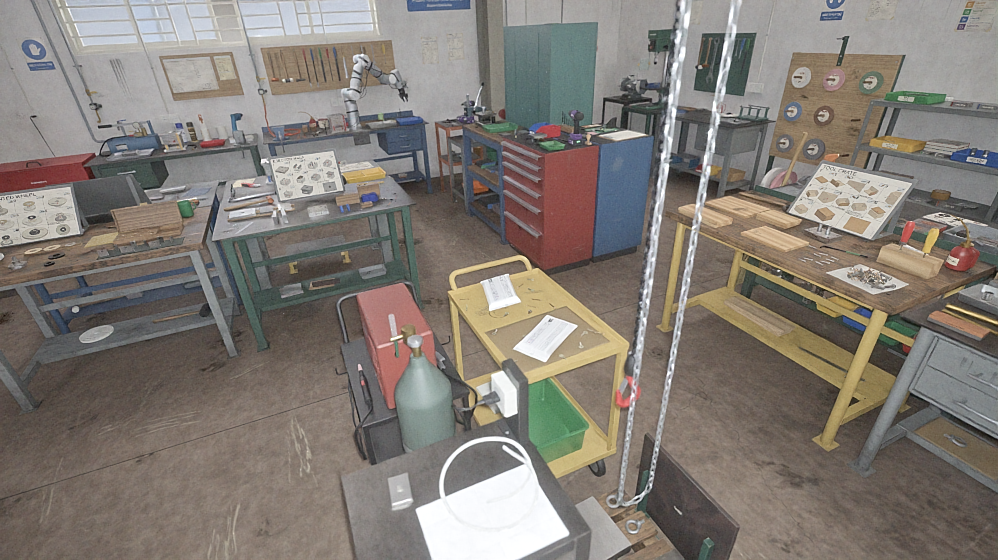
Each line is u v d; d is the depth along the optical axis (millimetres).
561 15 6175
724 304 2985
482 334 1871
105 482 2193
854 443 2188
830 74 4198
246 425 2474
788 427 2290
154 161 4526
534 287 2184
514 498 1128
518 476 1182
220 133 5073
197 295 3764
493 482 1170
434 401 1396
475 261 4070
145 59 4671
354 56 5121
